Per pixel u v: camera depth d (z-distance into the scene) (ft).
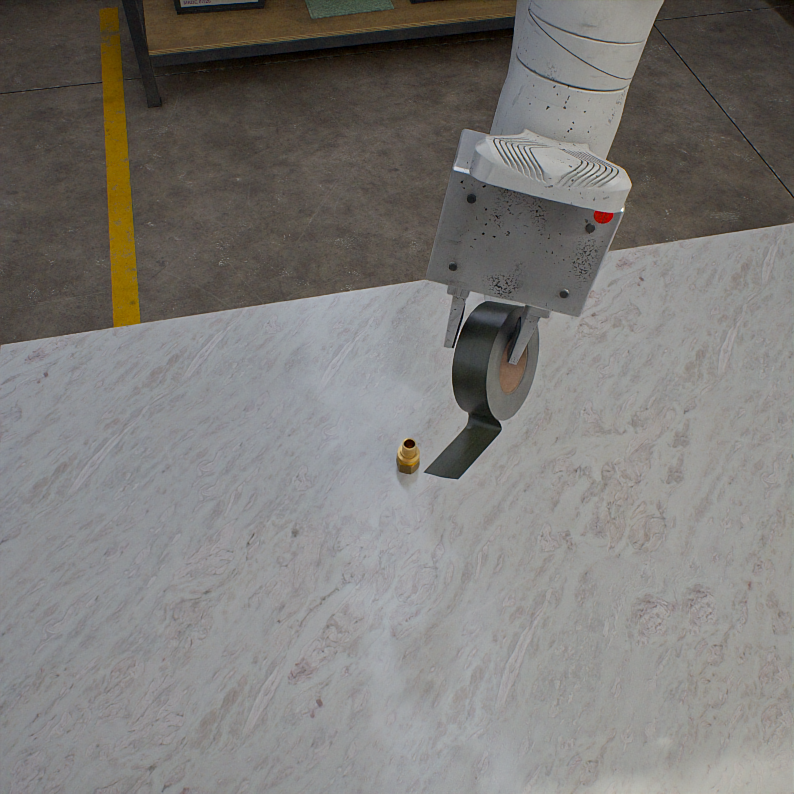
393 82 9.051
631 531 3.085
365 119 8.624
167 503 3.109
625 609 2.897
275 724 2.633
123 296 7.001
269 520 3.076
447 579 2.950
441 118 8.667
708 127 8.686
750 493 3.198
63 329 6.762
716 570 2.997
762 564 3.016
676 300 3.821
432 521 3.090
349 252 7.398
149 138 8.337
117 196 7.783
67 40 9.405
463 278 1.751
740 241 4.079
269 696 2.686
